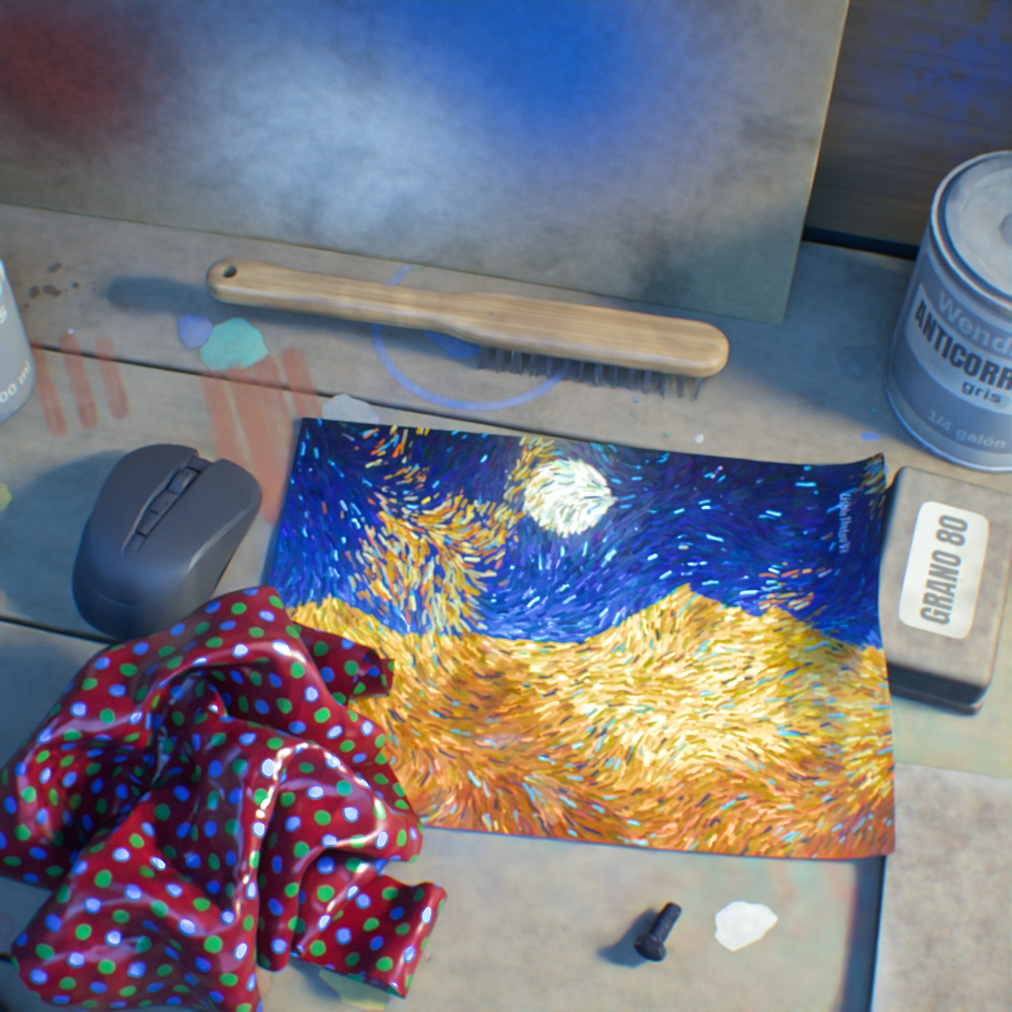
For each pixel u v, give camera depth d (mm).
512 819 733
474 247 888
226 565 801
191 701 718
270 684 696
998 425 803
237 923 635
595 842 730
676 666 774
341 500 822
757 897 717
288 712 698
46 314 888
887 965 687
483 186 856
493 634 783
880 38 793
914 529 782
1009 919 698
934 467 839
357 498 822
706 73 778
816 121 786
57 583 798
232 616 695
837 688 753
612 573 801
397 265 907
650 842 727
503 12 776
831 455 842
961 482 798
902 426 851
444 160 849
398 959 681
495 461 835
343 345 877
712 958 702
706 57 772
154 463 802
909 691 761
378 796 681
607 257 875
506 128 826
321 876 689
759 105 785
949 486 795
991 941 692
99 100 862
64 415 852
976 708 756
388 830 679
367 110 835
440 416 858
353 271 904
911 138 843
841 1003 690
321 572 800
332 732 711
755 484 828
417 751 750
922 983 683
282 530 812
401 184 866
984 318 750
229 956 636
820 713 754
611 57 783
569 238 871
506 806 736
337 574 799
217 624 693
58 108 871
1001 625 761
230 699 717
